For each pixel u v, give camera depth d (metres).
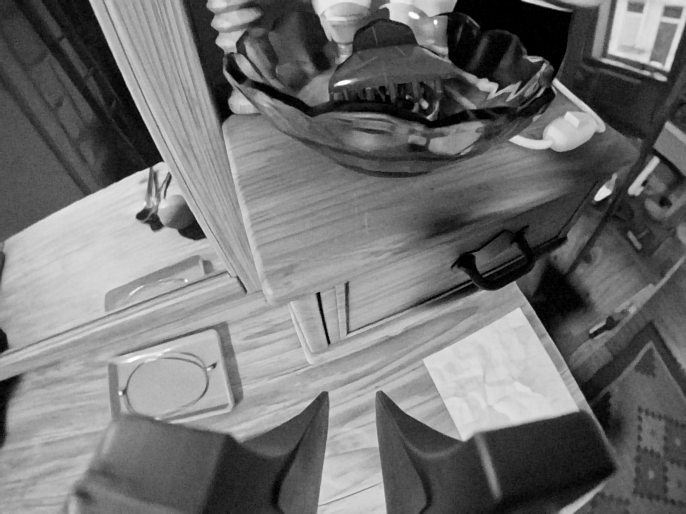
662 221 0.685
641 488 0.661
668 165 0.922
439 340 0.383
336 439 0.322
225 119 0.188
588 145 0.167
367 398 0.348
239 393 0.355
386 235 0.129
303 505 0.071
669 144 0.697
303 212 0.138
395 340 0.387
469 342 0.377
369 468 0.301
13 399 0.325
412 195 0.141
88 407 0.332
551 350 0.359
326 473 0.299
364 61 0.127
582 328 0.910
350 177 0.149
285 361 0.378
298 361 0.377
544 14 0.135
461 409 0.331
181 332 0.401
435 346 0.379
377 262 0.128
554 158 0.158
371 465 0.303
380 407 0.115
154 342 0.392
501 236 0.189
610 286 0.754
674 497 0.607
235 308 0.420
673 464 0.675
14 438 0.290
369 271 0.132
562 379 0.334
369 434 0.324
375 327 0.236
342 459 0.308
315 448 0.094
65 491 0.260
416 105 0.160
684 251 0.617
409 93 0.169
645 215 0.701
